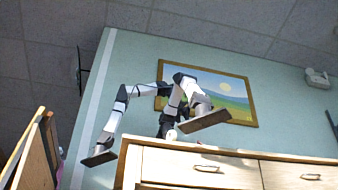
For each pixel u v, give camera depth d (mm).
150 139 1086
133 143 1091
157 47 2458
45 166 1094
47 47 2669
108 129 1331
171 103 1415
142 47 2409
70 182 1473
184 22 2461
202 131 1945
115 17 2422
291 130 2165
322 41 2569
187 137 1880
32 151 883
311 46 2623
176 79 1345
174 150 1114
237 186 1067
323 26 2434
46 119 1128
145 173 1015
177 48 2517
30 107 3399
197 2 2306
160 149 1102
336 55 2693
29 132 929
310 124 2271
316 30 2474
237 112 2126
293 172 1175
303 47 2638
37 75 2966
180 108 1553
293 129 2178
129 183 973
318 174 1154
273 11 2346
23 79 3010
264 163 1173
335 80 2870
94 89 1965
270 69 2664
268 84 2493
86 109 1832
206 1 2297
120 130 1789
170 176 1031
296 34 2522
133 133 1798
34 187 950
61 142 4016
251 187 1077
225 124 2040
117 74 2119
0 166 1098
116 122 1377
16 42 2610
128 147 1078
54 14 2382
